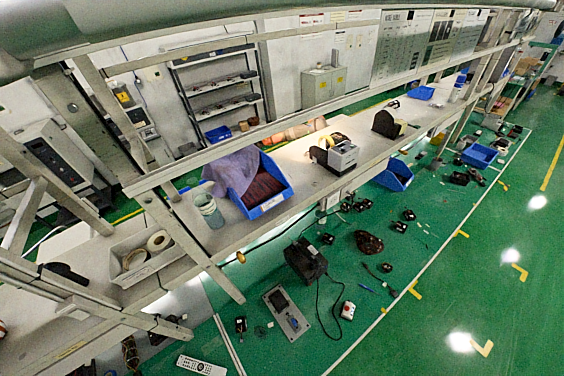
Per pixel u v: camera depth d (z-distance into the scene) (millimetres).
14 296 578
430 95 1424
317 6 98
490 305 1512
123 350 848
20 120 1933
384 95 4993
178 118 3016
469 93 1343
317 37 3577
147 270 594
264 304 990
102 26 56
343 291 1003
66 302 397
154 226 677
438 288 1664
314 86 3703
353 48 4219
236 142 436
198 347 870
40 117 2034
